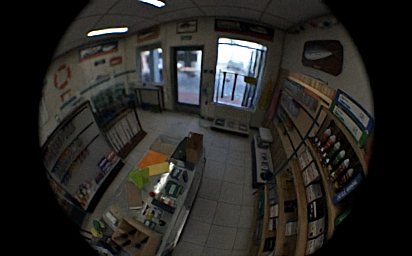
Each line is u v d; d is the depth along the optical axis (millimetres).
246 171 1867
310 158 608
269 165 1633
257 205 1172
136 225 303
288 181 835
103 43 1476
